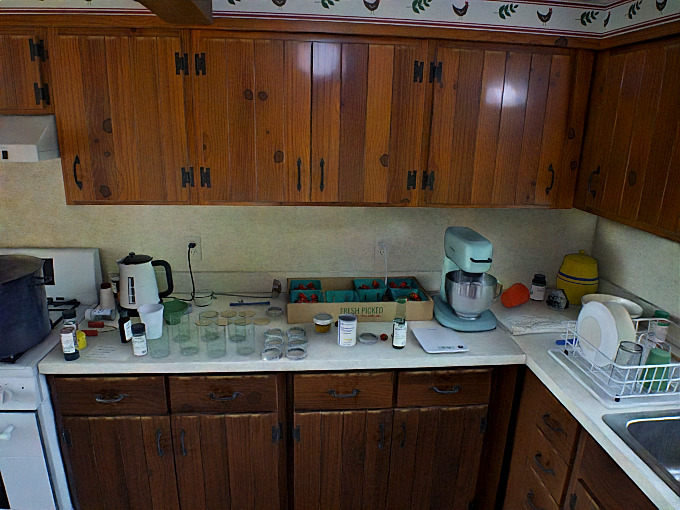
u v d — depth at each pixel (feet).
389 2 4.988
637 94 4.802
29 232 6.390
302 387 5.173
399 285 6.892
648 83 4.637
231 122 5.232
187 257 6.689
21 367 4.643
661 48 4.444
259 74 5.116
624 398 4.375
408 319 6.046
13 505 4.978
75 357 4.825
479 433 5.578
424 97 5.427
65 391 4.923
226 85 5.117
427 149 5.587
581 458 4.398
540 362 5.062
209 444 5.274
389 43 5.208
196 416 5.155
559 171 5.819
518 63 5.339
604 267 6.962
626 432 3.872
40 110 5.052
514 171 5.701
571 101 5.583
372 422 5.393
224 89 5.125
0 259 4.901
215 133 5.249
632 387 4.246
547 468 4.893
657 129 4.533
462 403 5.436
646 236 6.084
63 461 5.256
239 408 5.175
